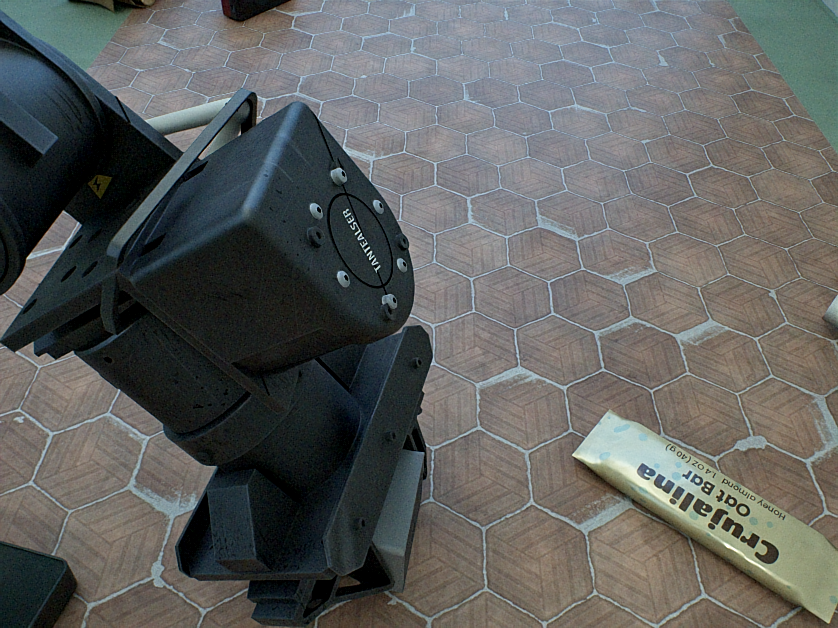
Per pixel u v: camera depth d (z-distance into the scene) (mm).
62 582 299
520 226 516
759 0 846
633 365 425
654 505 347
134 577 324
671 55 724
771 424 397
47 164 206
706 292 473
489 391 407
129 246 205
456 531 345
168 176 209
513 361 424
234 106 225
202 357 237
